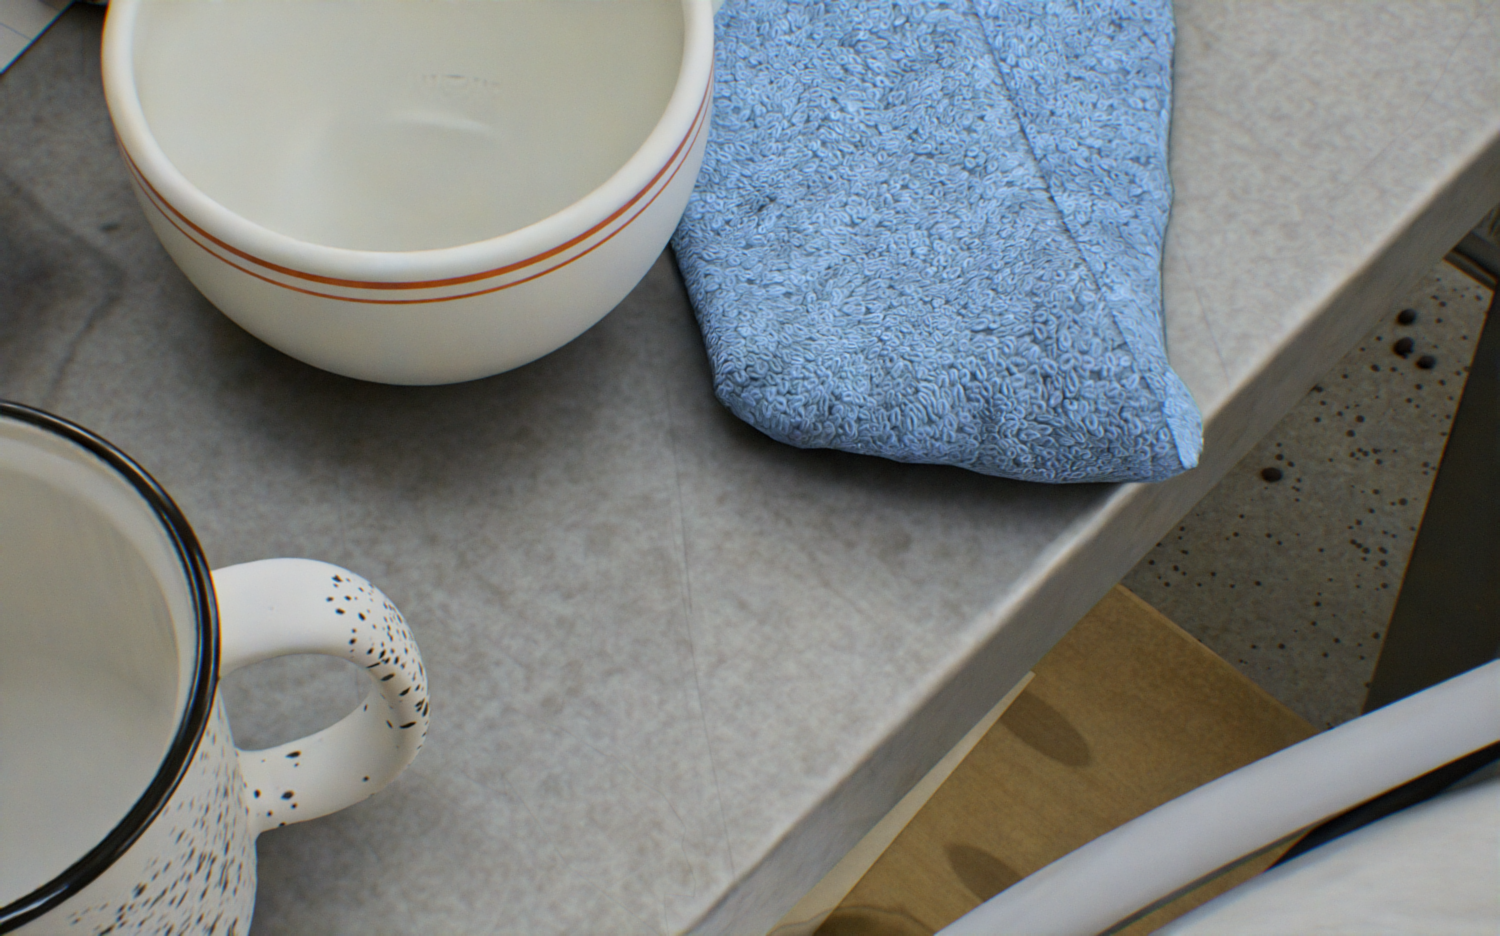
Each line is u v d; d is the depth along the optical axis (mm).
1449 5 640
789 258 588
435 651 564
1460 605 1082
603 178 602
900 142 600
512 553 574
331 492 581
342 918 538
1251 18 638
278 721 557
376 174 609
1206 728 1272
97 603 526
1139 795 1256
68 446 494
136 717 547
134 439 587
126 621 524
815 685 560
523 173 609
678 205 561
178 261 559
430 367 557
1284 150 621
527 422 589
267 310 548
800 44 618
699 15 558
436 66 615
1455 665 1107
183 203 538
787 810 548
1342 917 195
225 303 556
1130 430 555
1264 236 611
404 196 607
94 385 593
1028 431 561
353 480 583
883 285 577
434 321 542
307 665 563
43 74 632
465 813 548
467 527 577
